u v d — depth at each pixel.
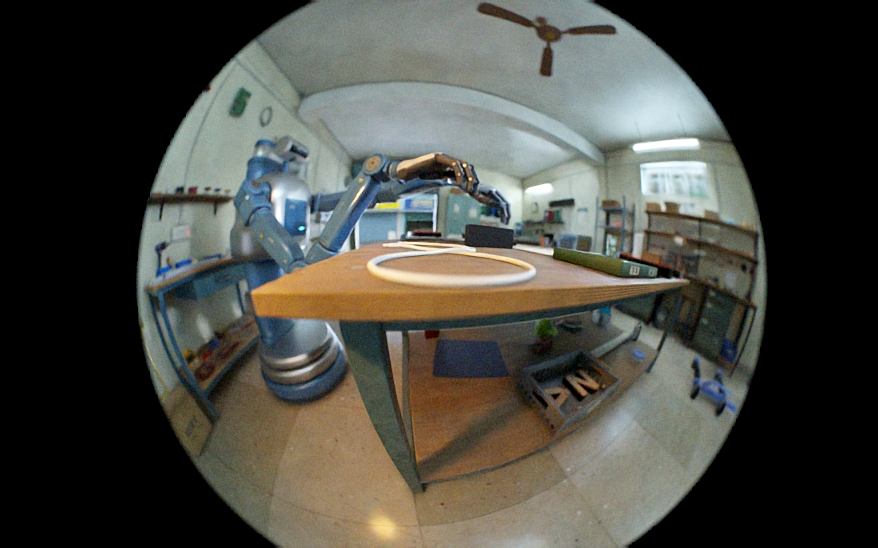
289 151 0.458
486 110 1.696
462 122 2.458
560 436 0.415
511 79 1.191
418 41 0.624
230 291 0.794
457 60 0.961
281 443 0.336
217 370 0.317
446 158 0.370
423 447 0.417
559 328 1.219
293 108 0.939
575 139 2.003
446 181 0.695
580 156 2.319
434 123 2.512
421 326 0.165
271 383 0.531
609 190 2.366
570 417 0.391
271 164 0.484
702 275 0.754
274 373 0.534
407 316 0.102
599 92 0.816
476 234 0.462
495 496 0.331
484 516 0.248
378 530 0.150
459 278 0.107
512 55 0.763
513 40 0.528
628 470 0.209
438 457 0.385
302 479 0.233
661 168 1.146
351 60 0.689
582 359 0.727
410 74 1.183
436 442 0.441
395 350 1.249
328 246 0.463
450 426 0.509
